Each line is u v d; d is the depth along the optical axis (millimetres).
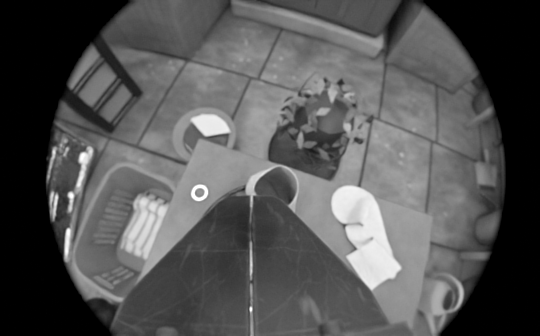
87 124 1183
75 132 1161
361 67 1483
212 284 54
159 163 1158
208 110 1147
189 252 64
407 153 1317
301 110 604
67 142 894
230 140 1127
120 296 735
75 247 752
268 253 66
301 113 604
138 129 1203
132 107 1239
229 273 58
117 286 793
